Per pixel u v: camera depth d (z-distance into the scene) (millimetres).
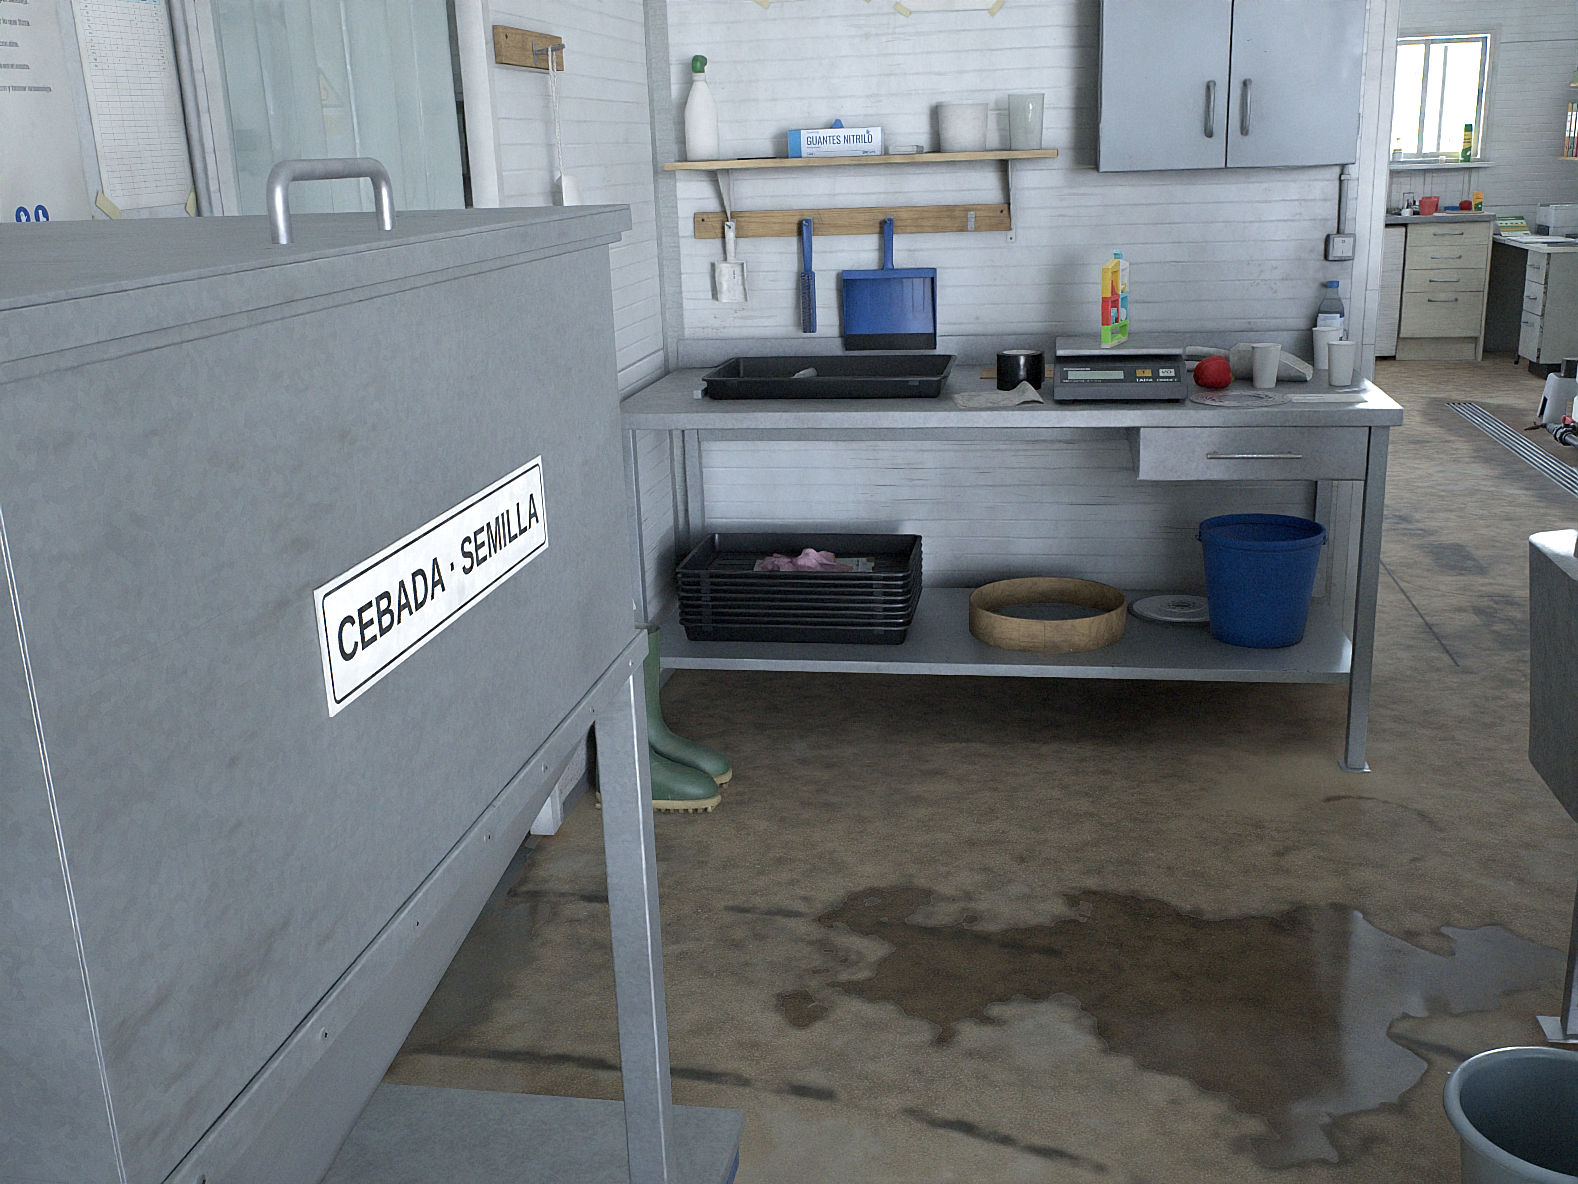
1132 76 3656
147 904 657
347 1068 1015
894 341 4152
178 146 1909
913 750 3801
